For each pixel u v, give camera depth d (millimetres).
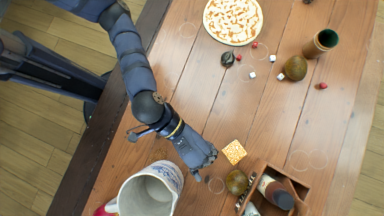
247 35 712
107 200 676
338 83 665
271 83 687
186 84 715
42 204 1448
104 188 683
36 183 1479
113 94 1055
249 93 688
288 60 639
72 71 813
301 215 409
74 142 1502
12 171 1513
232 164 642
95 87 1015
